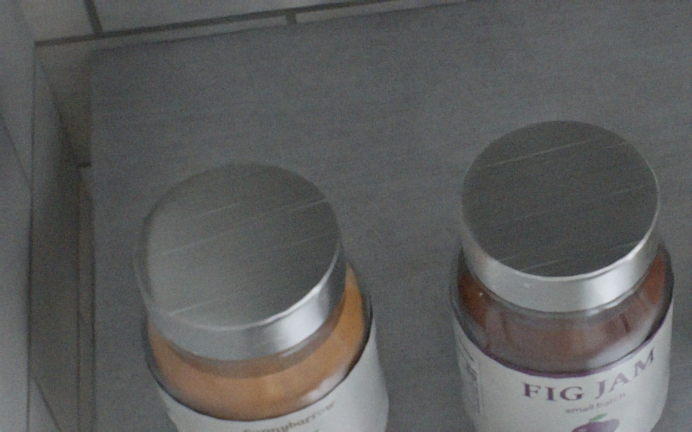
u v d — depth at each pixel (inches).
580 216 21.15
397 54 28.42
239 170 21.57
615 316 21.65
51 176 28.15
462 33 28.69
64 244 28.43
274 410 21.45
